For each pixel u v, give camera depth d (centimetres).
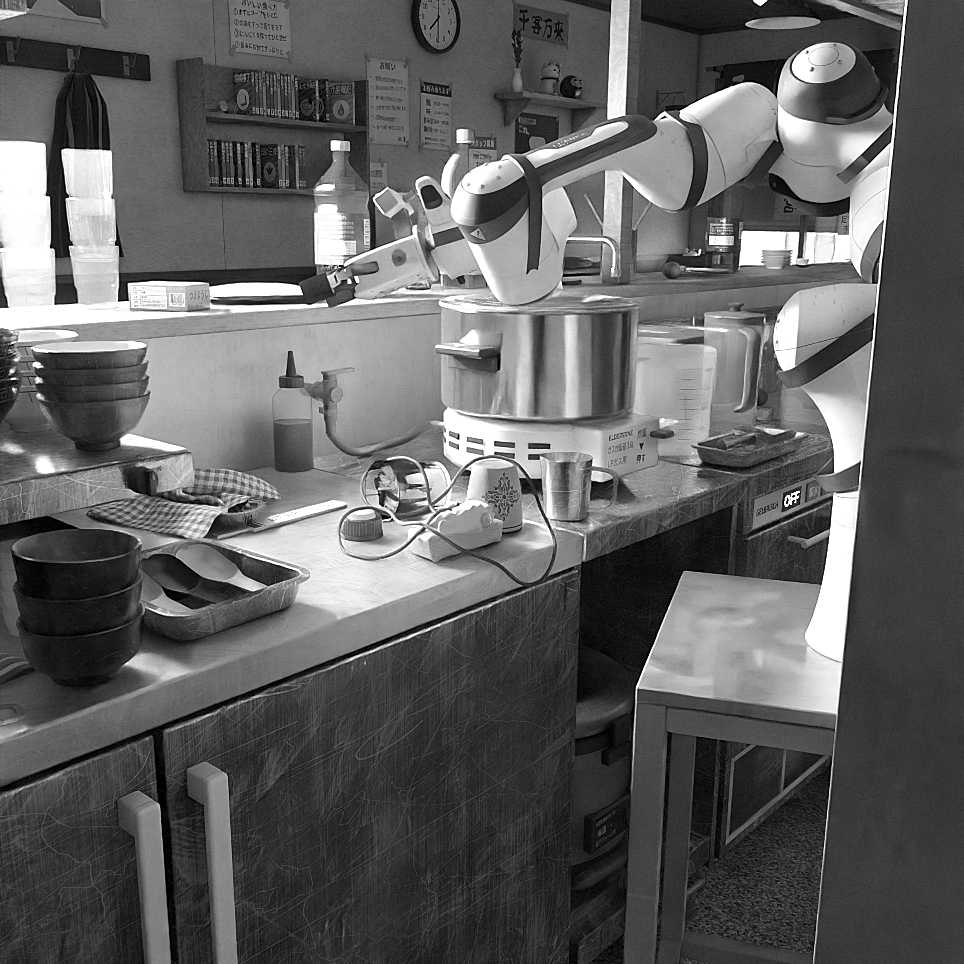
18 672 91.9
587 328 150.7
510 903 138.0
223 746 98.2
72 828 87.8
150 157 400.7
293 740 104.7
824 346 105.5
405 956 123.5
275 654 100.7
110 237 388.8
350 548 129.4
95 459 117.0
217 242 428.6
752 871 200.5
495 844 133.3
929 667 28.0
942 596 27.4
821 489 190.6
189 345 158.2
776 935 182.6
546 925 145.5
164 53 398.0
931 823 28.7
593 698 166.0
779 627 121.0
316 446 179.9
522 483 162.0
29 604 87.0
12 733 82.5
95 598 87.1
